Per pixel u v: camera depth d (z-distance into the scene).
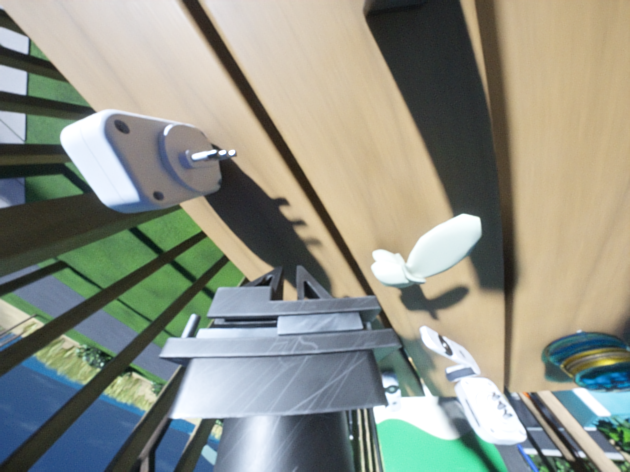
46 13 0.090
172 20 0.085
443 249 0.087
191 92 0.103
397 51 0.078
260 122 0.110
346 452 0.052
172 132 0.083
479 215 0.113
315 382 0.056
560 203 0.099
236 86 0.100
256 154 0.119
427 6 0.068
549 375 0.201
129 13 0.085
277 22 0.080
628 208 0.092
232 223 0.156
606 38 0.062
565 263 0.119
